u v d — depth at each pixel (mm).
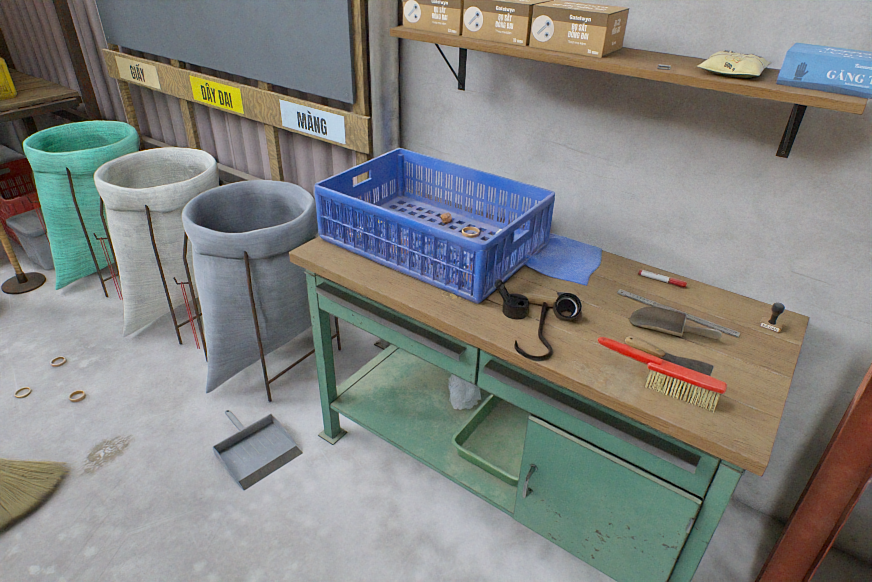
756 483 1945
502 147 1954
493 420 2051
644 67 1336
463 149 2052
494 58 1828
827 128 1396
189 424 2252
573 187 1863
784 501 1913
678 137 1607
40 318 2795
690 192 1653
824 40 1326
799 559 1601
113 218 2393
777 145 1474
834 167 1422
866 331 1542
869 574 1805
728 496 1246
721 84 1248
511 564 1803
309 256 1751
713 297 1618
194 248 2089
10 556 1783
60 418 2261
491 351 1438
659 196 1711
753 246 1616
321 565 1784
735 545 1877
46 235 3006
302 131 2367
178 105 3027
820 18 1313
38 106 2988
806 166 1456
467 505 1977
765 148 1493
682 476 1293
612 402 1283
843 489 1476
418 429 2010
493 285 1584
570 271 1715
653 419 1237
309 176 2652
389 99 2039
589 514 1512
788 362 1389
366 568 1780
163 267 2503
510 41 1529
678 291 1639
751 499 1985
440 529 1898
